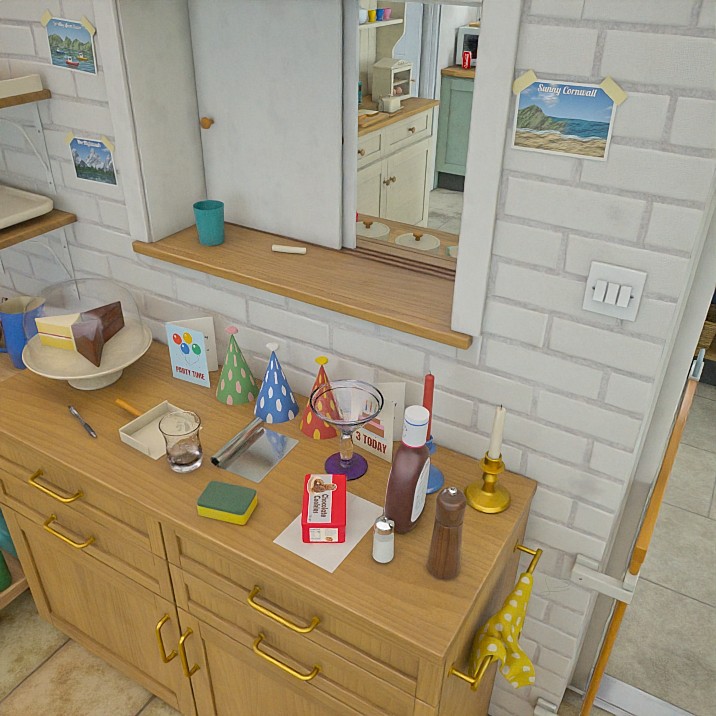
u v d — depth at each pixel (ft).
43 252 6.118
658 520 7.811
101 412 4.936
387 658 3.696
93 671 6.097
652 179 3.236
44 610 6.143
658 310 3.502
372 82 13.720
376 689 3.848
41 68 5.052
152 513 4.143
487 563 3.799
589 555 4.461
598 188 3.390
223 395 5.050
